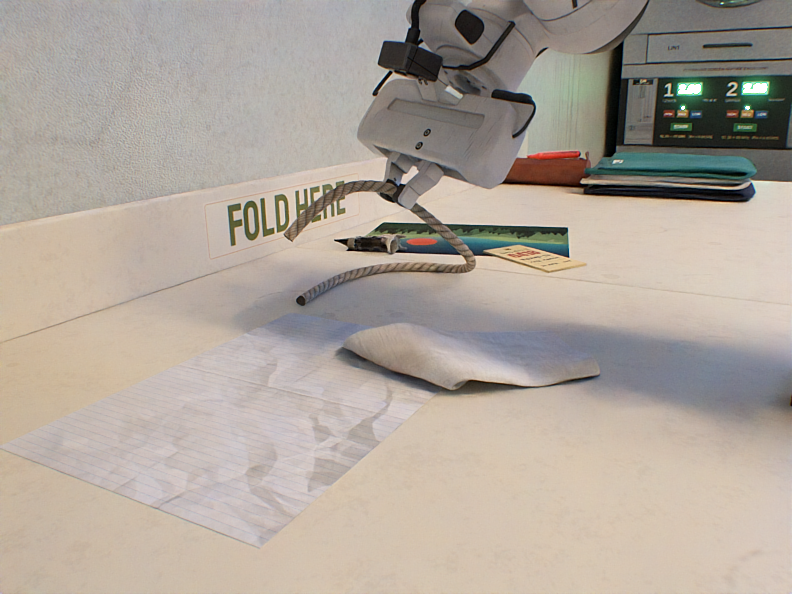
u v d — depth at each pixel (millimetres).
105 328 636
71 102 652
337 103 1037
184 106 774
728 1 2224
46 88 628
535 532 335
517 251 893
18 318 611
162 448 419
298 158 970
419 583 302
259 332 618
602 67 2450
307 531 339
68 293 652
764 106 2285
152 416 461
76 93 655
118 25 686
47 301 634
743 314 648
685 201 1282
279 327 631
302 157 977
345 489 374
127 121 710
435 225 688
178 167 778
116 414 464
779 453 403
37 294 624
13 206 615
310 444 421
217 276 810
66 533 340
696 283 751
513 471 389
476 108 622
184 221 770
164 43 739
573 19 586
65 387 509
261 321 649
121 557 322
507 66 642
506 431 434
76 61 651
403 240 986
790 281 753
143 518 351
